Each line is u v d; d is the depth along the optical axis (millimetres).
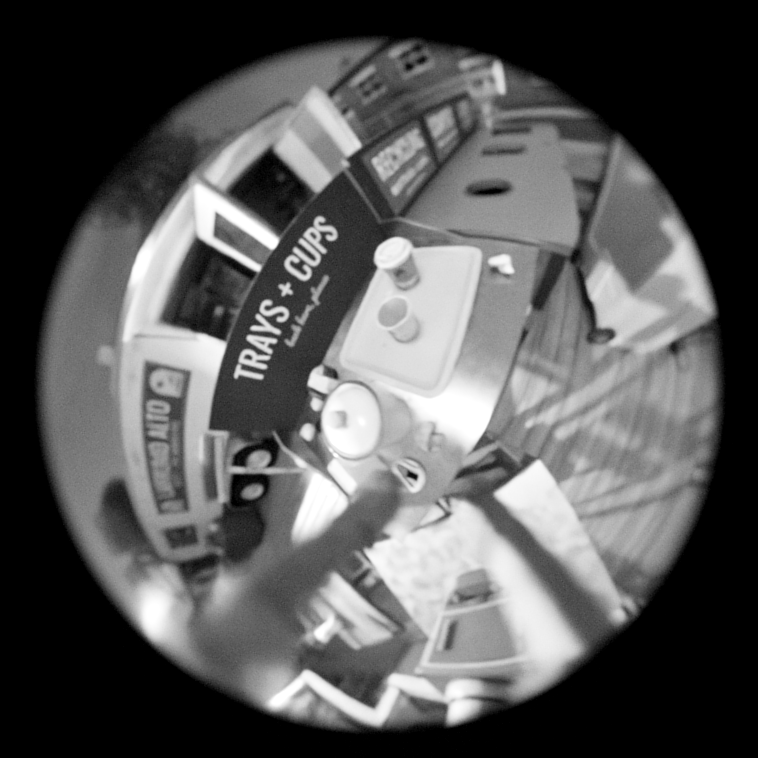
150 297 565
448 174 408
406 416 320
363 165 261
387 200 382
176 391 1041
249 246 1098
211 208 429
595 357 632
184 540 1171
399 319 382
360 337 465
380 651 704
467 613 138
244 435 1800
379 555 344
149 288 487
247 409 385
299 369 478
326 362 528
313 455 474
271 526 2155
